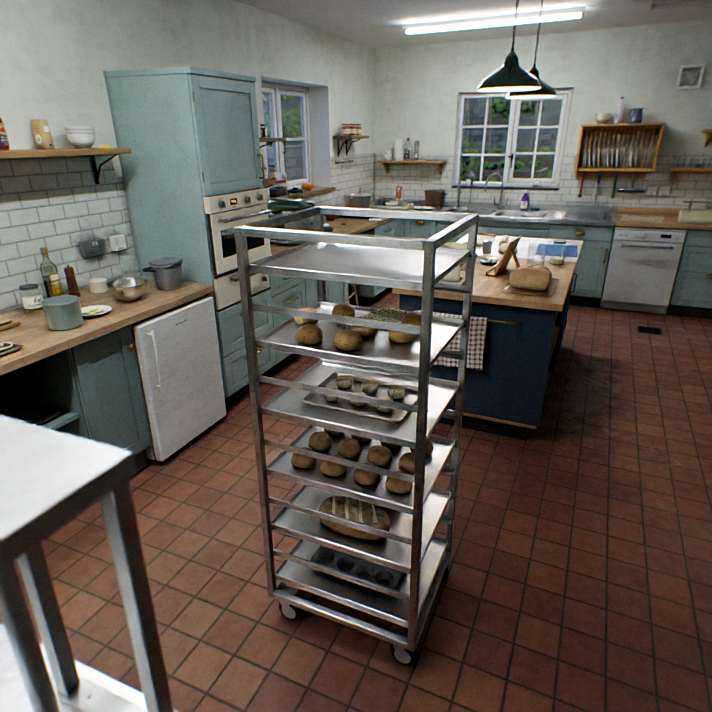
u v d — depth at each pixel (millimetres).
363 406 1773
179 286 3138
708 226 4970
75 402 2534
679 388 3909
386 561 1754
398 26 4913
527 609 2124
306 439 2035
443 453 1939
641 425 3427
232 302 3442
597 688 1832
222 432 3385
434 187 6462
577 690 1825
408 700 1793
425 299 1340
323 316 1512
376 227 5476
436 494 2099
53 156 2592
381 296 6119
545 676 1869
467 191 6322
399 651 1876
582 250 5504
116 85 3037
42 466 600
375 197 6810
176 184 3112
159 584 2256
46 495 553
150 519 2633
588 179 5771
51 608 811
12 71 2605
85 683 886
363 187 6483
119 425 2759
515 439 3279
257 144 3438
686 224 5037
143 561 682
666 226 5101
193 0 3574
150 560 2382
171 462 3084
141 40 3245
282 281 3980
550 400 3749
